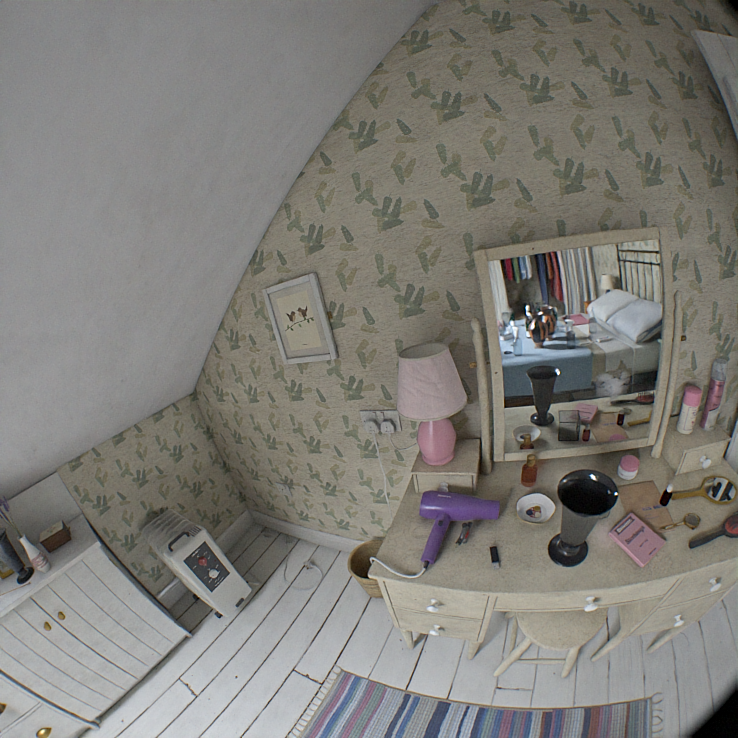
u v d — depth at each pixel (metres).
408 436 0.952
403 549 0.592
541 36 0.328
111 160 0.351
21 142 0.182
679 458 0.357
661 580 0.191
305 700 0.551
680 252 0.360
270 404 1.231
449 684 0.514
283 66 0.431
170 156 0.450
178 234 0.651
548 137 0.464
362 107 0.654
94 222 0.418
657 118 0.261
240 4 0.242
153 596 1.074
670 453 0.403
